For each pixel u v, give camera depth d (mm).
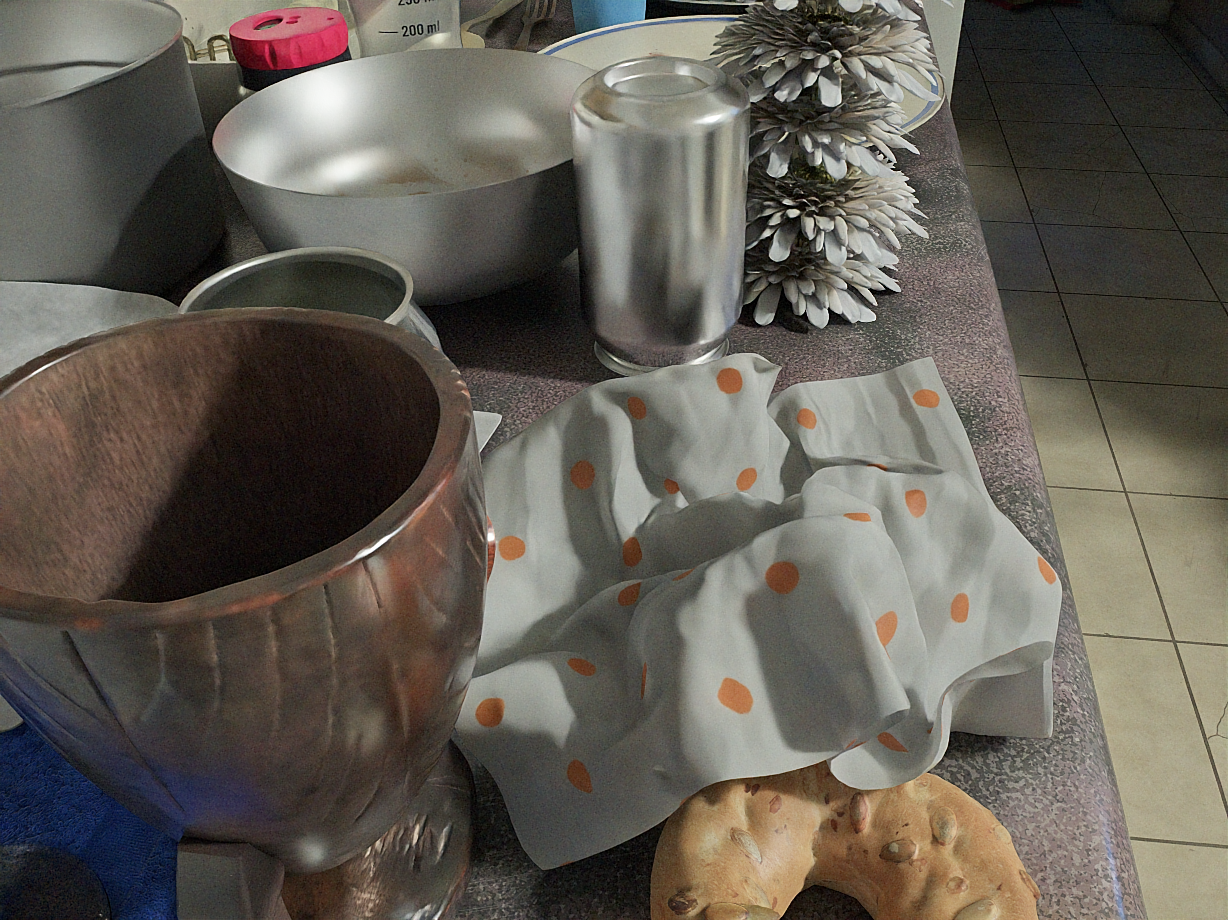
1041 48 3542
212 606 149
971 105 3143
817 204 455
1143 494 1756
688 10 859
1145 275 2325
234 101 639
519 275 460
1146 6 3708
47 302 474
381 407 219
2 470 195
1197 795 1308
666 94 406
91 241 474
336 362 216
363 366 214
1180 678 1453
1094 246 2435
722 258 413
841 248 444
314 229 429
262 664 158
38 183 449
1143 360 2065
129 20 560
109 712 162
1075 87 3246
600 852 276
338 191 550
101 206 471
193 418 226
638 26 750
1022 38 3629
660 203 390
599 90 387
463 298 461
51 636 150
